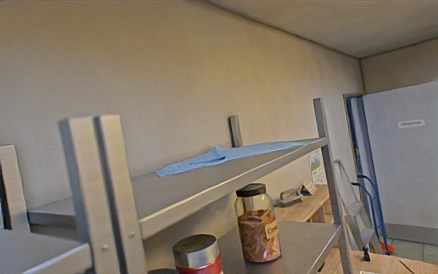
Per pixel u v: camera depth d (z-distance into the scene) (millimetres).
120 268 408
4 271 332
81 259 354
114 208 399
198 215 1185
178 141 1148
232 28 1582
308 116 2339
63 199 752
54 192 768
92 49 907
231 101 1486
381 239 4043
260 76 1773
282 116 1952
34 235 451
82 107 857
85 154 372
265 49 1872
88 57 893
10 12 751
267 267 932
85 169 369
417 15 2471
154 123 1062
